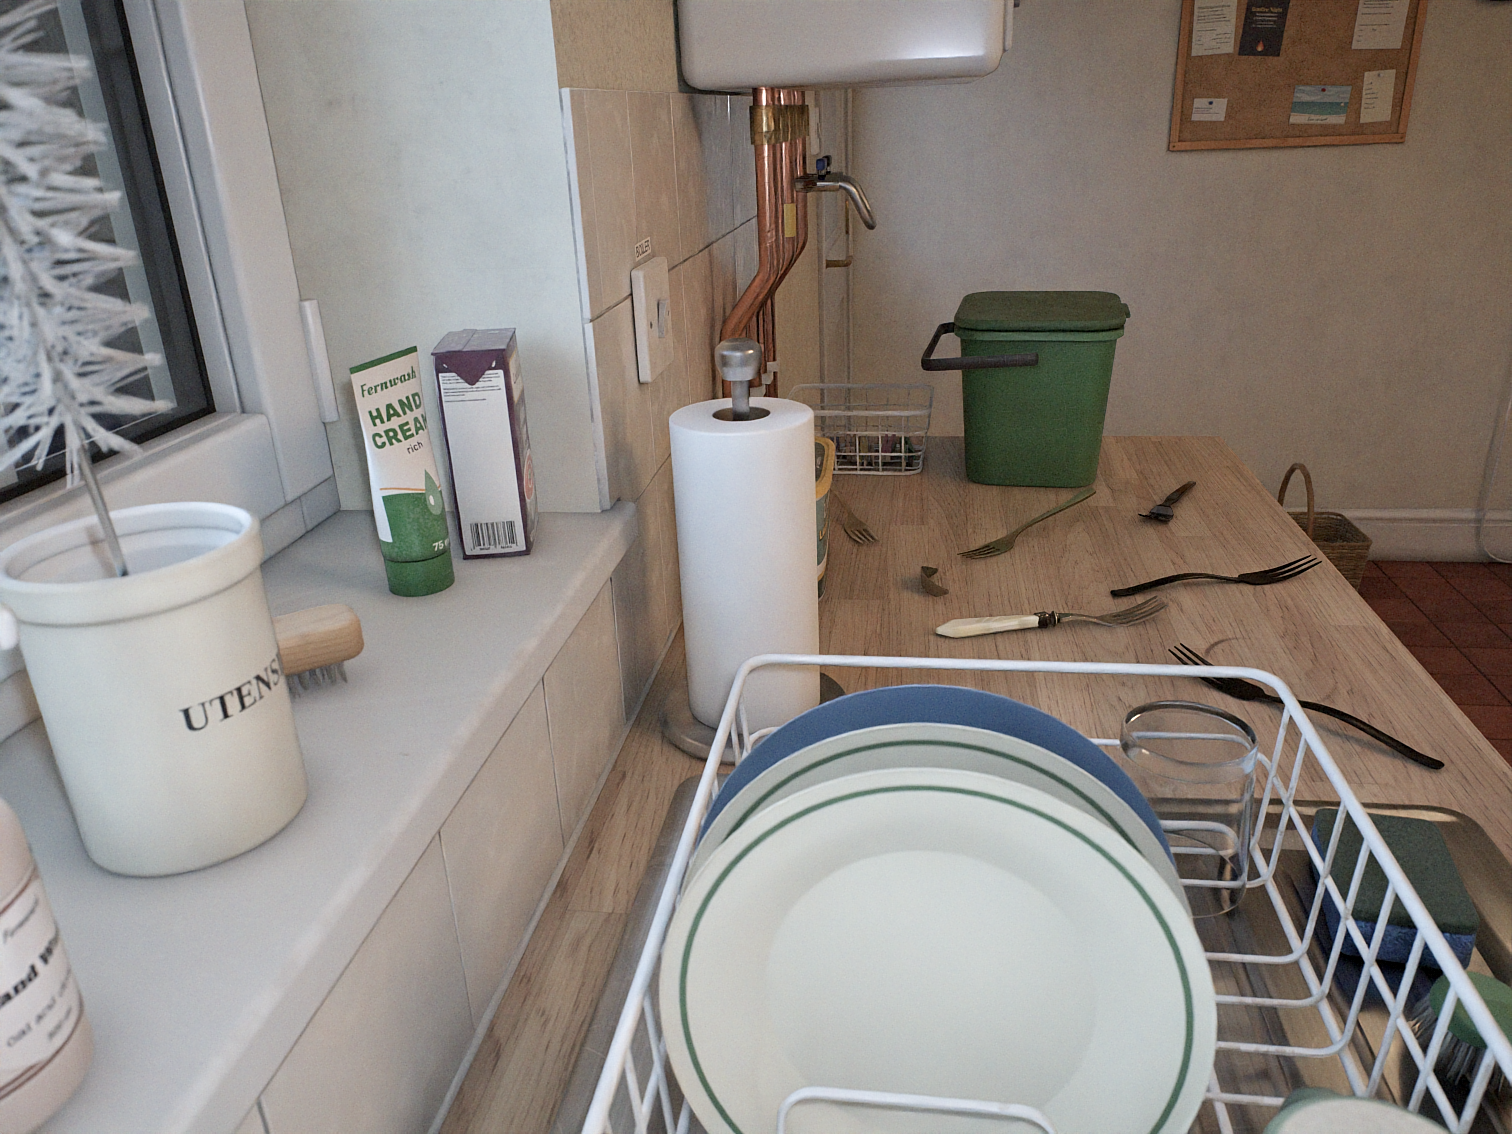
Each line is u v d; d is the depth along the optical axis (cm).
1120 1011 40.2
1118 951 39.4
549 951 61.9
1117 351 327.1
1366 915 58.1
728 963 41.7
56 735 40.3
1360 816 50.2
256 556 41.7
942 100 308.4
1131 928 38.8
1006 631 96.9
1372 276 309.6
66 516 52.4
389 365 63.0
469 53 68.5
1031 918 40.2
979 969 41.0
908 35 96.0
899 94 309.4
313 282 75.5
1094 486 132.1
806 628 79.3
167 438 63.4
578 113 70.3
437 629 61.7
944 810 38.7
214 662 40.4
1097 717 82.9
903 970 41.5
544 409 76.6
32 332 29.9
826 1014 42.4
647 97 87.4
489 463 68.9
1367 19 285.9
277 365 69.3
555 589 66.2
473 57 68.5
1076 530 118.9
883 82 104.6
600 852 70.1
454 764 49.9
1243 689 85.3
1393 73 289.5
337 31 69.1
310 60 70.0
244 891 41.0
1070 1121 41.5
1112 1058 40.6
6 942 29.6
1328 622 96.0
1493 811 70.2
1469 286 307.1
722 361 73.9
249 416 67.6
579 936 63.0
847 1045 42.6
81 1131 31.4
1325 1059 53.4
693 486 74.5
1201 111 299.3
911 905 40.8
